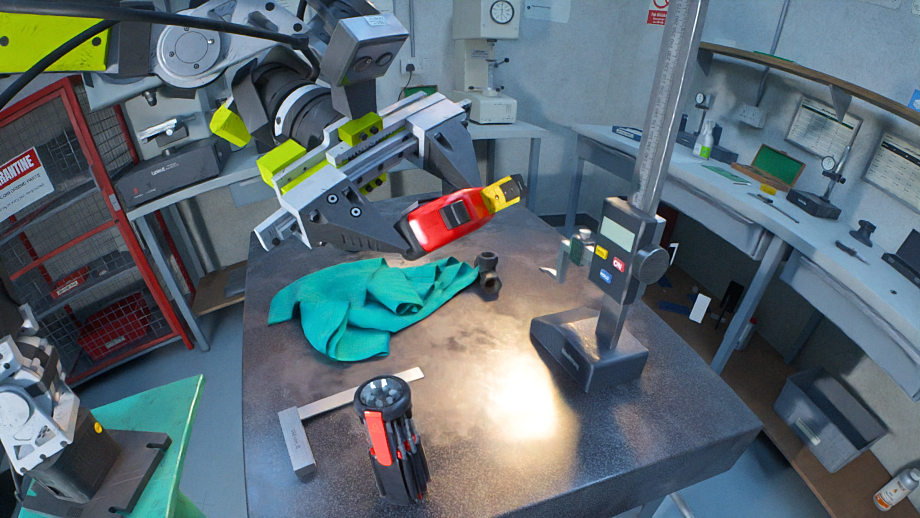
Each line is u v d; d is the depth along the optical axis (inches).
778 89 41.78
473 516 14.69
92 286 52.54
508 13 43.81
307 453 15.25
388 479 13.12
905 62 22.34
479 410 17.32
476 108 59.81
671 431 17.31
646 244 12.47
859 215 42.95
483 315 21.06
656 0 47.07
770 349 68.54
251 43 6.01
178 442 15.36
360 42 5.58
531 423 17.06
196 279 78.48
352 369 18.49
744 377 62.90
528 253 25.43
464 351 19.36
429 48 56.46
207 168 45.30
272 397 17.47
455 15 48.84
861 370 54.59
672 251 76.92
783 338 67.37
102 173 38.22
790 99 41.24
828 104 36.19
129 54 4.48
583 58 65.87
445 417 17.04
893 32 20.61
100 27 3.24
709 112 56.10
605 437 16.88
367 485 15.17
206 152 43.13
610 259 13.89
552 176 93.07
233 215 71.01
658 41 54.17
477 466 15.80
